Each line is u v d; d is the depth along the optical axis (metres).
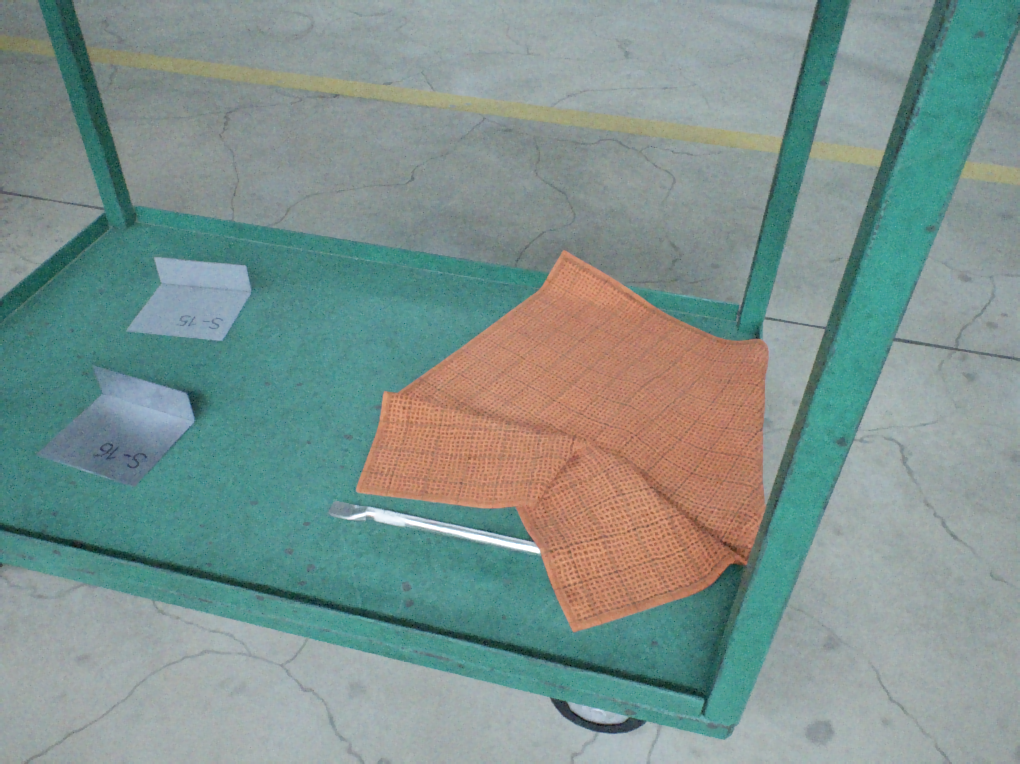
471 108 1.918
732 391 0.969
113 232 1.212
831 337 0.444
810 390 0.476
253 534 0.821
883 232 0.396
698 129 1.869
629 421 0.931
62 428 0.920
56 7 1.020
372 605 0.766
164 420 0.931
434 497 0.859
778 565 0.556
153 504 0.845
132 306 1.084
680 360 1.030
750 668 0.634
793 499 0.516
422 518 0.827
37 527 0.820
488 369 1.008
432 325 1.072
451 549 0.814
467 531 0.816
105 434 0.913
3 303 1.050
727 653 0.631
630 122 1.886
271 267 1.157
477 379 0.994
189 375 0.989
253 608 0.757
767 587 0.573
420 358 1.023
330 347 1.034
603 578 0.791
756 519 0.817
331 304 1.099
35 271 1.093
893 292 0.414
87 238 1.177
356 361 1.016
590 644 0.742
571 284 1.116
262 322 1.067
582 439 0.900
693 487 0.876
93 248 1.180
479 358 1.022
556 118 1.891
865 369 0.446
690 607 0.773
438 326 1.071
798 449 0.492
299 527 0.829
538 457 0.880
